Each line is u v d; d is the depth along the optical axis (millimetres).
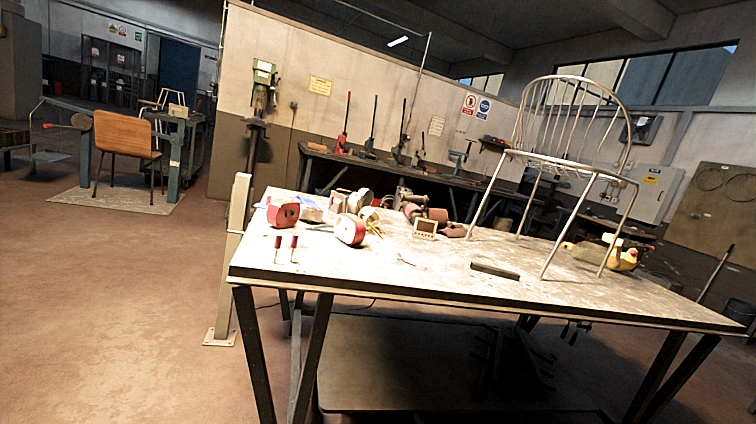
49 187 2934
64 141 4580
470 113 4547
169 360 1453
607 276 1593
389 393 1324
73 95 9950
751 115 4190
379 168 3598
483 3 6379
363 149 3983
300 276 823
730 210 4235
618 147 5669
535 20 6518
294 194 1595
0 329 1387
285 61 3585
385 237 1292
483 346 1839
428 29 7532
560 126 6815
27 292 1632
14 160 3366
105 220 2591
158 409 1226
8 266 1782
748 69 4276
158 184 3795
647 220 4941
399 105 4173
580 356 2412
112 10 9637
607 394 2039
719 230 4307
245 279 784
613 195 5636
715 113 4524
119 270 2001
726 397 2373
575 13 5859
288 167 3956
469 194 4984
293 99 3734
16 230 2138
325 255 968
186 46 13927
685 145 4790
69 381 1243
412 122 4305
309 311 1791
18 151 3671
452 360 1642
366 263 988
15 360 1270
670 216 4840
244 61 3456
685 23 5000
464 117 4538
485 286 1053
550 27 6650
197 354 1525
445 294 944
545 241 2067
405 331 1786
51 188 2924
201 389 1353
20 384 1186
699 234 4490
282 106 3718
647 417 1483
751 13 4323
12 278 1701
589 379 2149
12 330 1397
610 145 5801
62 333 1447
